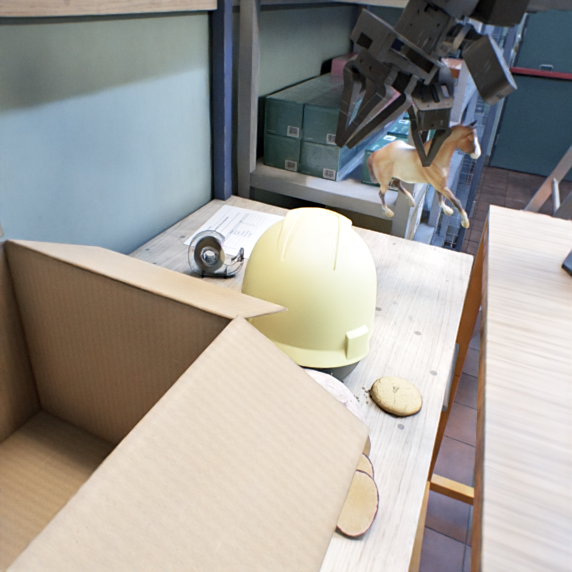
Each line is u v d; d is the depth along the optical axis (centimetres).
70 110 72.2
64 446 53.8
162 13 85.7
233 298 48.8
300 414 35.7
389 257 97.3
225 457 30.6
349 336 62.2
